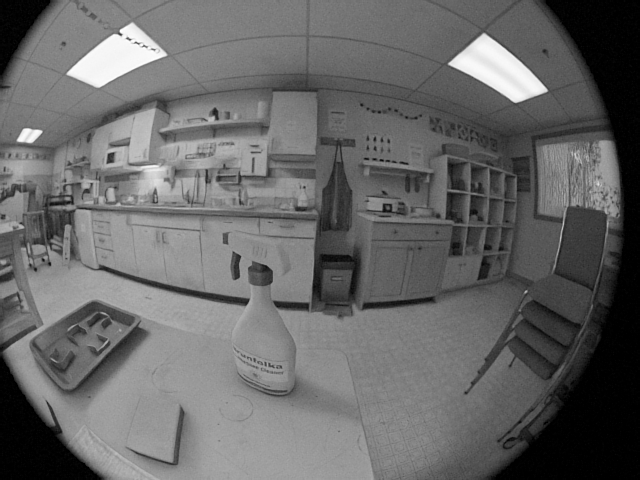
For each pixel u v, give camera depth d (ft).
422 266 5.423
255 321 0.788
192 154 7.082
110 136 6.033
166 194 7.290
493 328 3.339
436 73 4.215
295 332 4.630
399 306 5.723
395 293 5.537
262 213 5.213
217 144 7.024
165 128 6.361
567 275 0.938
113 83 4.098
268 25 3.334
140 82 4.740
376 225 5.317
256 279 0.778
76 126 5.958
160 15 2.161
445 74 4.083
